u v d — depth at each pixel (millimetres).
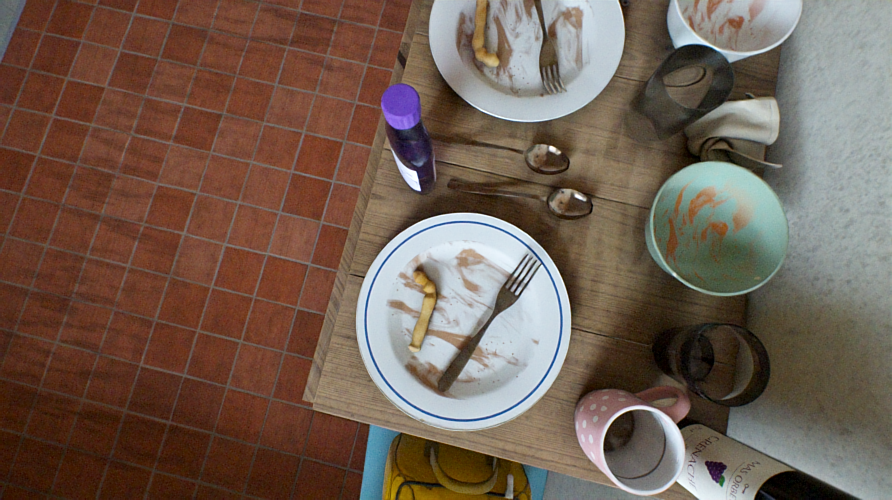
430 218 425
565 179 454
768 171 462
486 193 446
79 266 1209
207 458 1133
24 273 1208
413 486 538
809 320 365
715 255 424
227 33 1308
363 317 414
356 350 431
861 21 385
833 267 354
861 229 337
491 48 468
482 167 457
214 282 1200
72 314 1191
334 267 1200
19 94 1288
